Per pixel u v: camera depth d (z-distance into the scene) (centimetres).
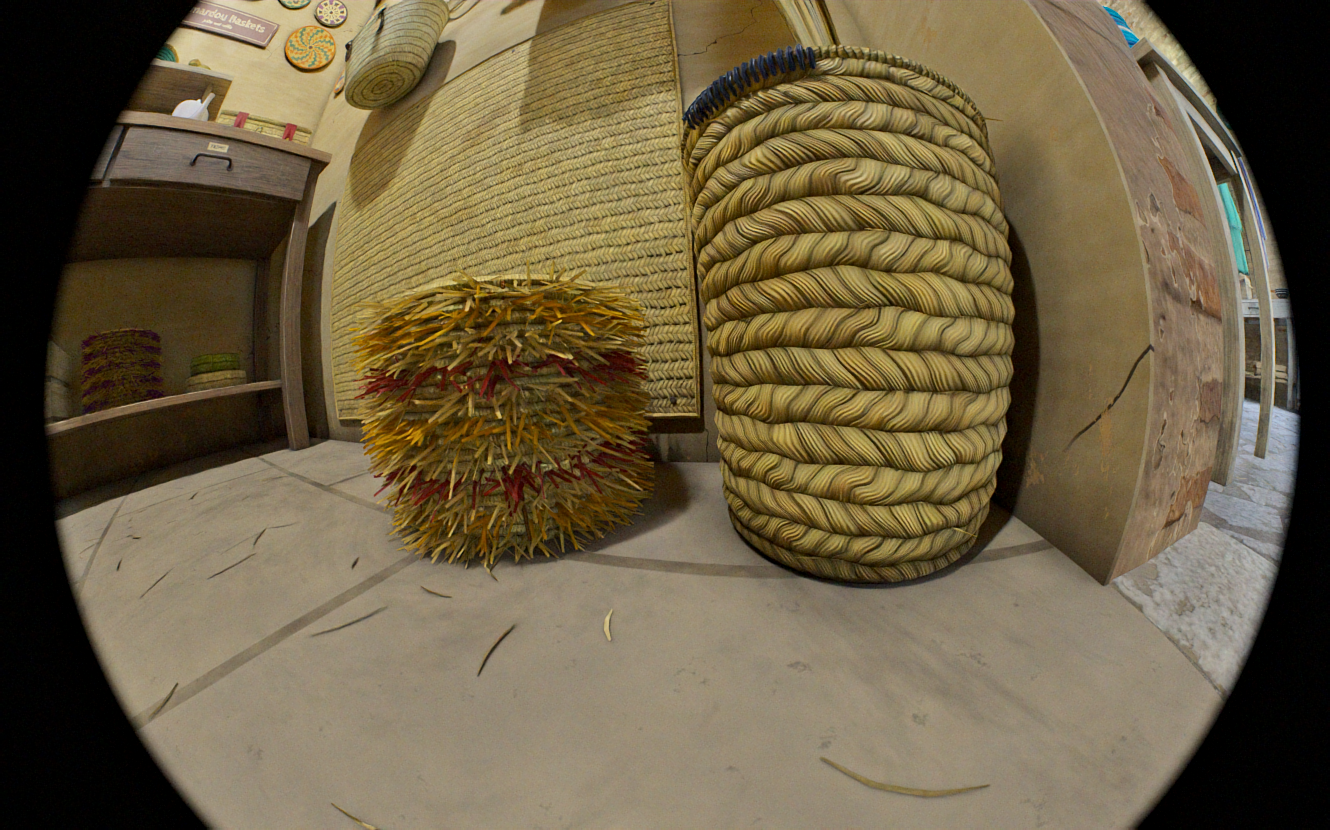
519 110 41.6
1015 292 18.5
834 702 9.5
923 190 11.7
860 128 11.9
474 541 21.7
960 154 11.2
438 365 19.9
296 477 35.3
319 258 61.3
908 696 8.6
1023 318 18.0
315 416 69.1
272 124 32.0
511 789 6.0
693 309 40.3
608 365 24.7
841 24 28.1
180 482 21.4
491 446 20.7
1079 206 9.2
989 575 14.0
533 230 43.9
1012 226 16.8
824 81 11.7
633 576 20.0
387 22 26.4
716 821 5.4
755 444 19.3
